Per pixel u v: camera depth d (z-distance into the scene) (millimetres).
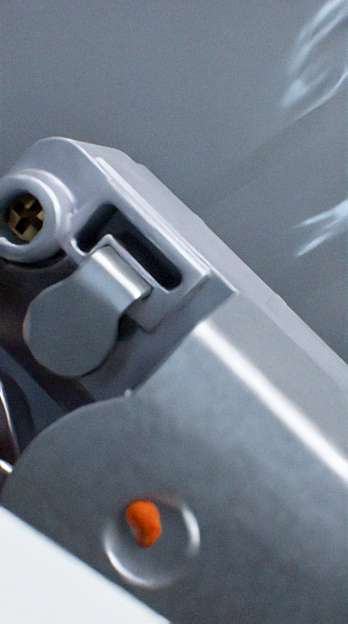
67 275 142
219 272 142
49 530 106
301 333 157
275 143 176
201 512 104
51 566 56
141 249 149
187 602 105
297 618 104
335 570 104
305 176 176
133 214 138
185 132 177
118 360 143
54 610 53
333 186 176
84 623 53
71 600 54
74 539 106
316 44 175
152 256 150
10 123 180
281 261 177
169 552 106
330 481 103
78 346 134
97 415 105
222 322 108
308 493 103
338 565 103
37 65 179
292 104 176
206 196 178
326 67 175
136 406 104
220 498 104
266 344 119
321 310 177
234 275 151
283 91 176
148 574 106
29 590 53
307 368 128
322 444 104
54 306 134
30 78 179
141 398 104
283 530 104
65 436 105
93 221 143
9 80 180
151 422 104
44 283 142
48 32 179
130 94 178
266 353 114
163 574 106
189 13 176
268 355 114
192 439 104
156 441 104
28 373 143
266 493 104
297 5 174
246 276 160
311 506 103
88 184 141
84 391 142
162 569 106
